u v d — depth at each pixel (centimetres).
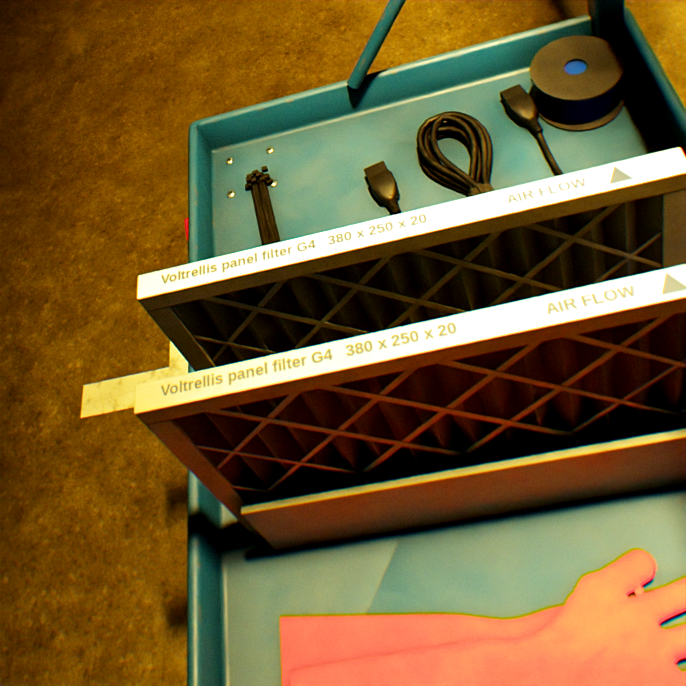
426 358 53.0
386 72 97.5
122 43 147.0
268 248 61.4
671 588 60.4
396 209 88.8
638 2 115.6
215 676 65.5
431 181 91.4
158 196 120.6
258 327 66.7
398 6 89.0
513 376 55.5
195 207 93.4
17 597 89.3
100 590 87.1
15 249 122.8
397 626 64.8
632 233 61.2
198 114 129.0
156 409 55.9
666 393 59.7
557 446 67.1
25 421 103.2
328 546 70.6
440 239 58.7
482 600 64.6
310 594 68.7
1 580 91.1
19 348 110.8
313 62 128.4
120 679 81.0
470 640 62.4
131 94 137.2
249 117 101.1
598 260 62.9
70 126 136.9
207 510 72.8
